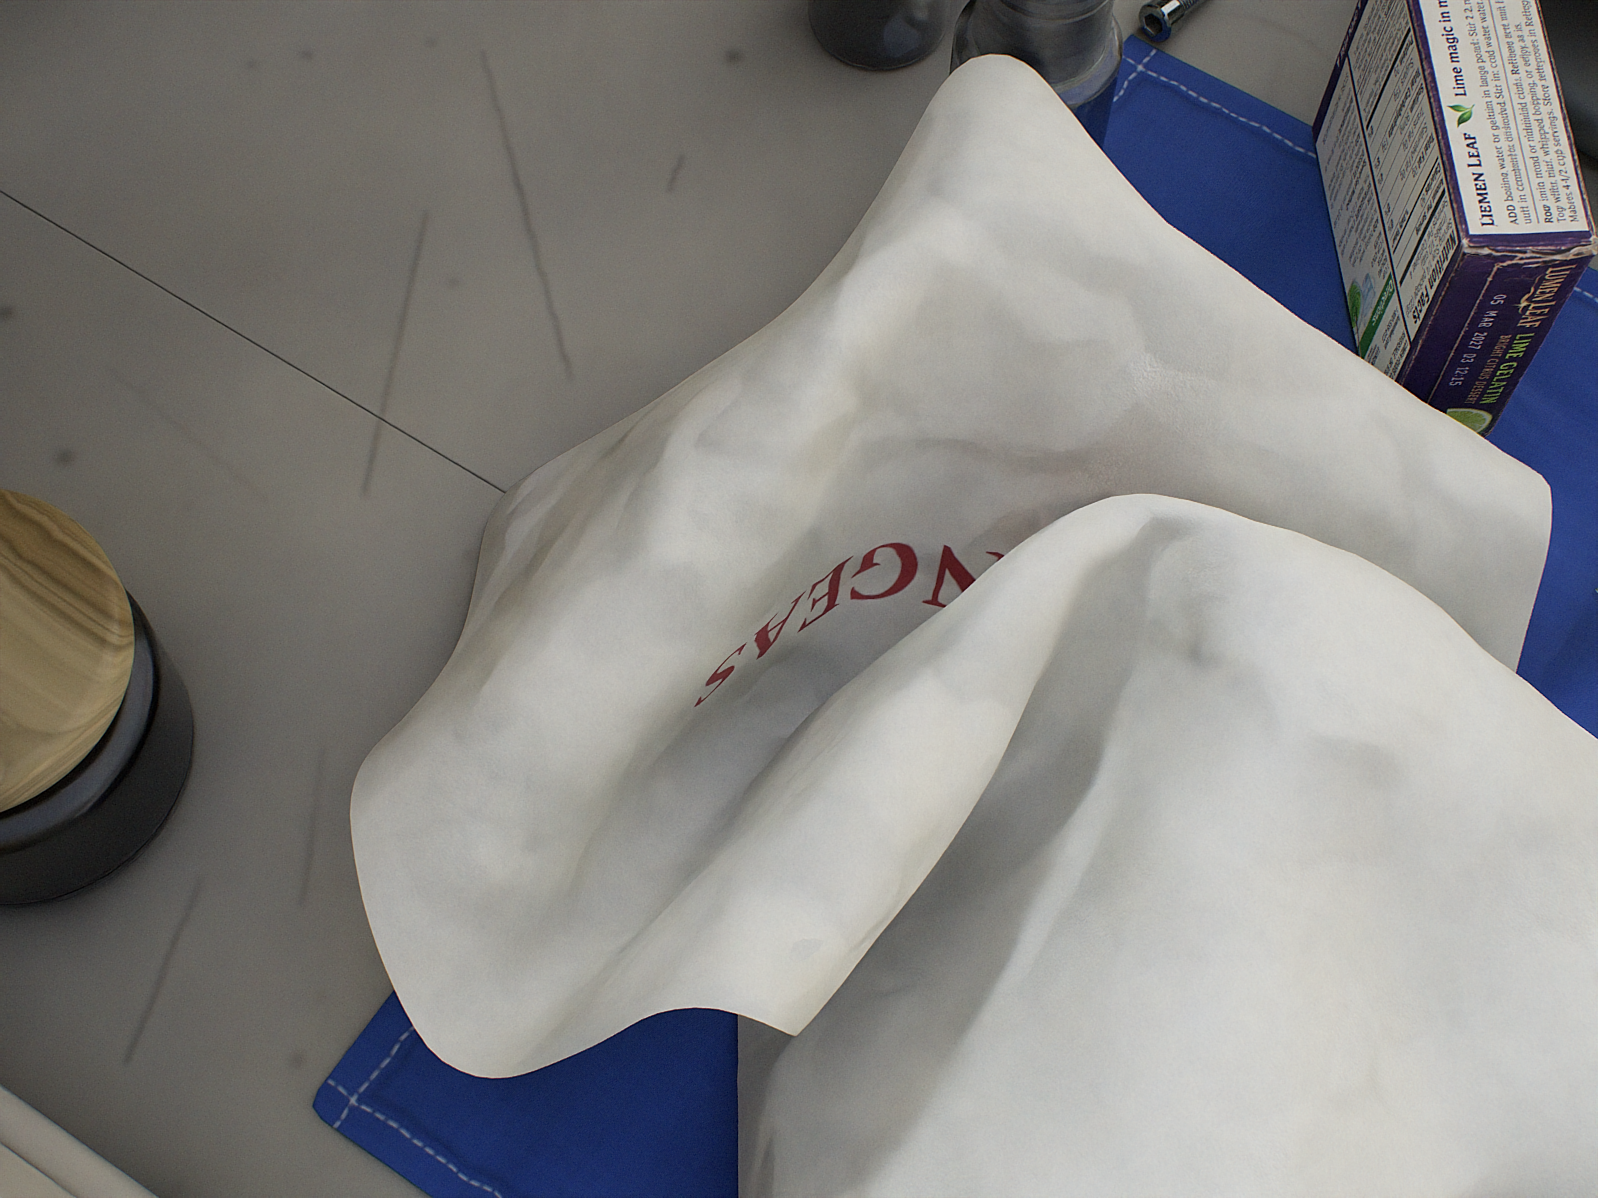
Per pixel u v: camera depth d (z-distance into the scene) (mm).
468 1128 431
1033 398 420
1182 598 389
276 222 522
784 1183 395
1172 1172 357
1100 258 408
